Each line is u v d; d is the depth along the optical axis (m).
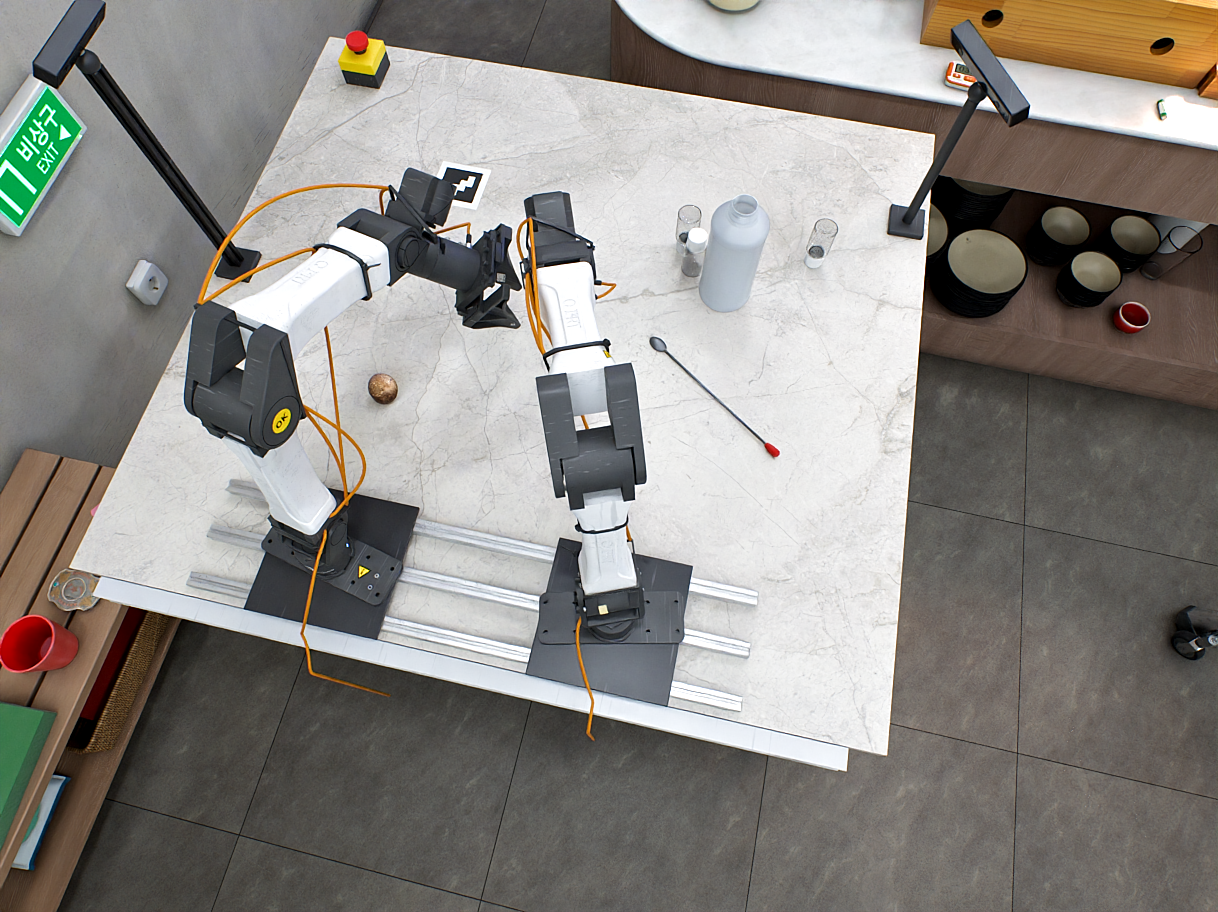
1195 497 2.103
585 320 0.754
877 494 1.145
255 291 1.281
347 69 1.420
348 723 1.888
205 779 1.840
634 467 0.730
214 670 1.935
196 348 0.717
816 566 1.104
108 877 1.762
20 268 1.603
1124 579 2.018
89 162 1.719
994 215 2.109
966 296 2.018
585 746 1.867
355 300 0.830
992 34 1.458
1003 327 2.098
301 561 1.012
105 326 1.869
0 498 1.644
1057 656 1.944
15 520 1.625
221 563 1.107
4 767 1.405
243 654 1.950
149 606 1.087
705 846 1.785
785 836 1.792
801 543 1.117
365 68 1.408
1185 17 1.348
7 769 1.404
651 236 1.321
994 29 1.448
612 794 1.827
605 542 0.814
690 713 1.032
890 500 1.141
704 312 1.264
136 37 1.774
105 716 1.666
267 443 0.746
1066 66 1.483
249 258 1.292
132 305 1.943
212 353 0.714
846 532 1.123
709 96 1.602
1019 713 1.893
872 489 1.148
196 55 1.978
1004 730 1.878
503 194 1.356
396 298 1.275
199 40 1.977
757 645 1.063
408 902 1.743
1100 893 1.746
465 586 1.077
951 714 1.893
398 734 1.878
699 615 1.078
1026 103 0.992
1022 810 1.811
